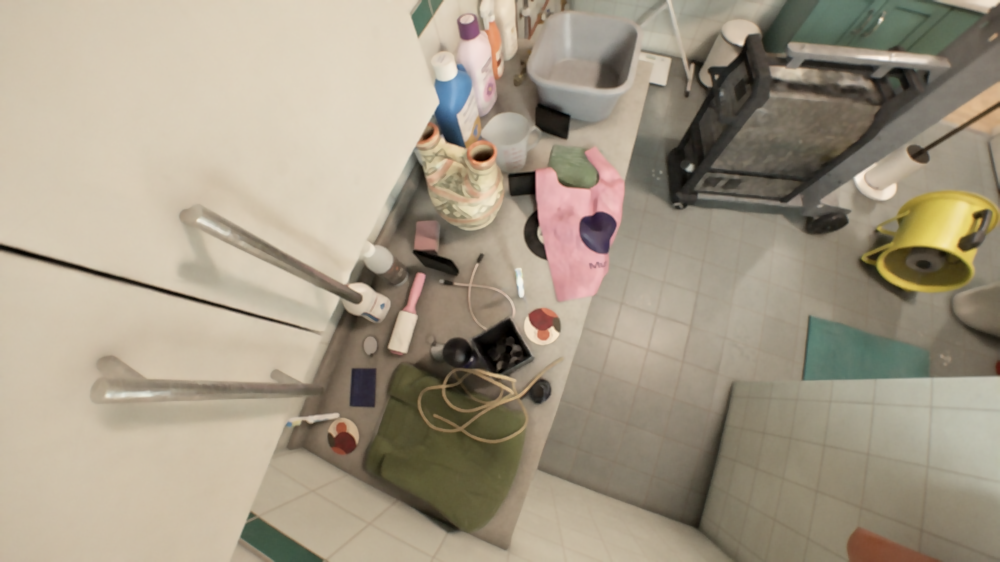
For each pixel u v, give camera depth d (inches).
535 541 30.77
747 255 66.39
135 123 5.18
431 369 32.50
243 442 10.05
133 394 5.18
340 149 10.44
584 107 36.01
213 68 6.06
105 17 4.31
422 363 32.77
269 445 11.32
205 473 8.86
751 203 64.92
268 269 9.24
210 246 7.32
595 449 60.14
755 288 64.31
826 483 33.47
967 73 33.60
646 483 57.29
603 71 40.28
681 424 59.31
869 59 36.80
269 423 11.04
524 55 42.85
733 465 51.23
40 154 4.17
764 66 39.50
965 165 65.27
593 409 62.20
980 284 57.81
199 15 5.47
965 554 19.76
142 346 6.42
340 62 9.10
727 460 53.31
